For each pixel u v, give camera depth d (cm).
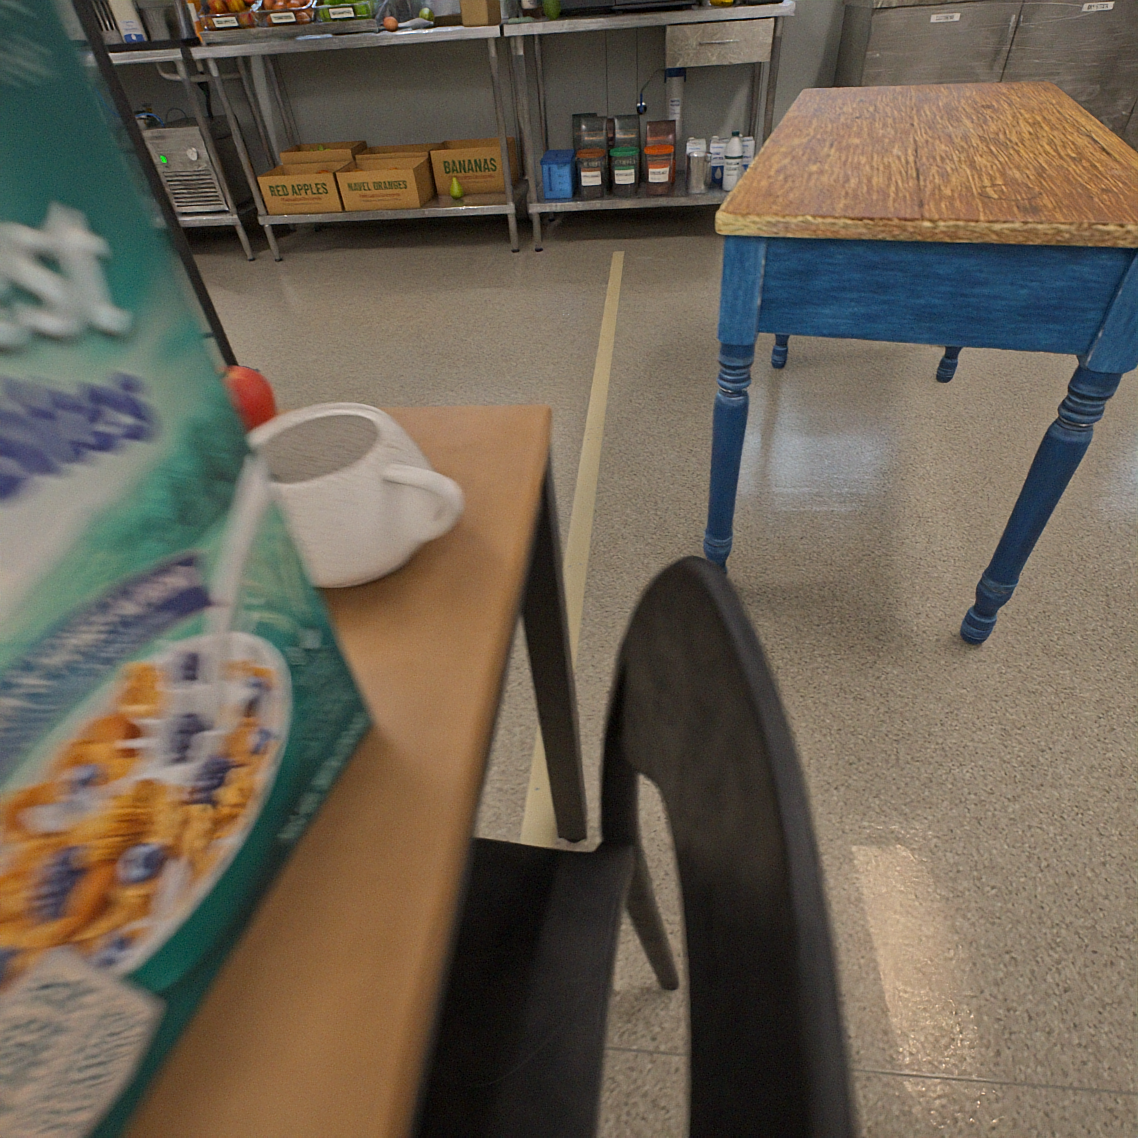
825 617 138.8
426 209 332.2
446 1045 47.9
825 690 124.8
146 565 20.2
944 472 174.8
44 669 17.7
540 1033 47.9
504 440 55.7
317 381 240.6
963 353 225.8
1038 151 109.7
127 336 18.7
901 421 195.3
